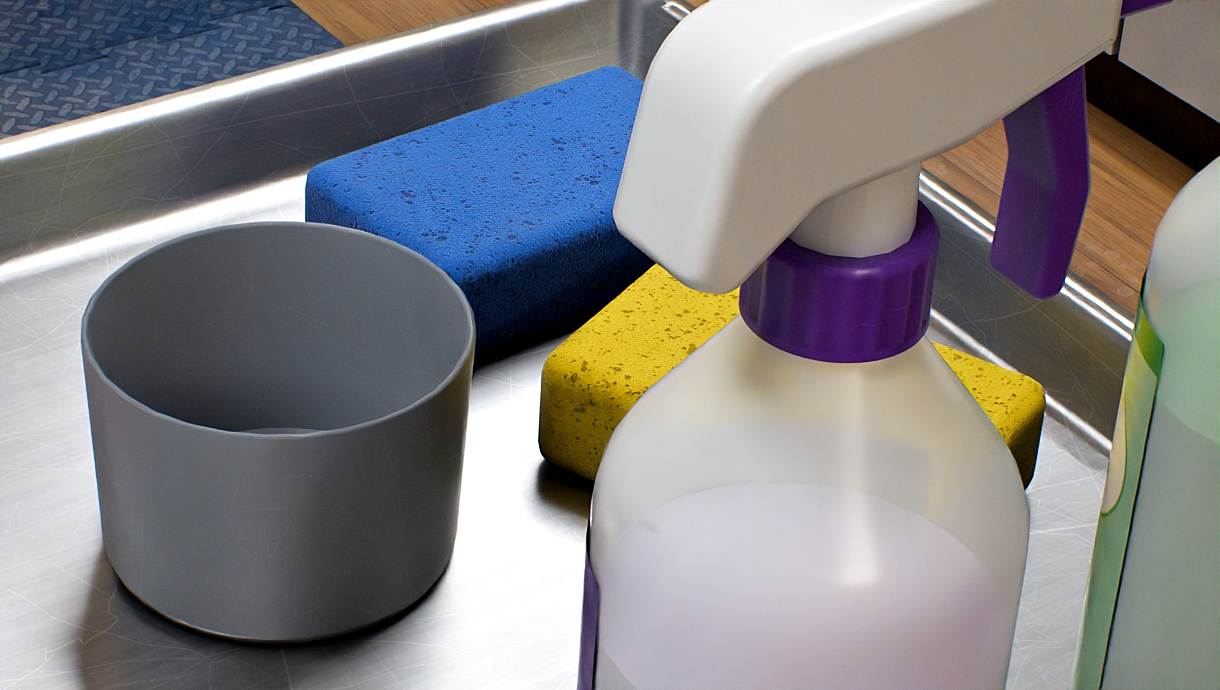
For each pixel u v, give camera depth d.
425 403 0.639
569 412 0.707
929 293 0.465
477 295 0.741
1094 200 2.492
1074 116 0.473
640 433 0.484
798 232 0.456
